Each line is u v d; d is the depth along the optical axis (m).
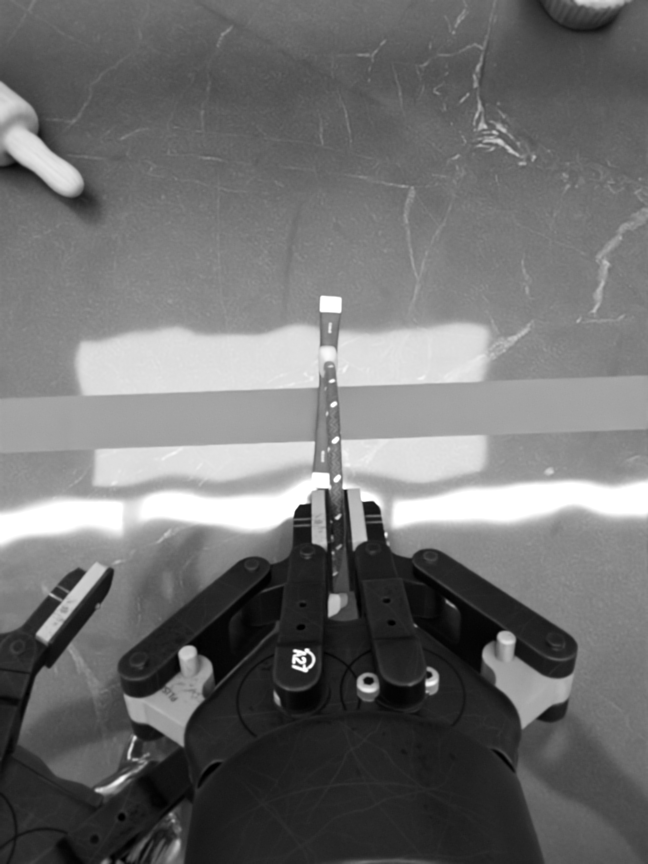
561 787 0.366
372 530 0.238
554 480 0.384
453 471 0.384
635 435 0.387
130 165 0.402
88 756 0.365
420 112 0.408
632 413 0.388
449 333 0.393
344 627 0.190
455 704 0.164
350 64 0.411
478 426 0.387
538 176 0.404
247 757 0.131
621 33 0.415
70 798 0.197
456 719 0.160
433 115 0.407
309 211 0.400
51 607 0.239
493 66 0.411
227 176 0.402
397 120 0.407
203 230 0.398
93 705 0.368
